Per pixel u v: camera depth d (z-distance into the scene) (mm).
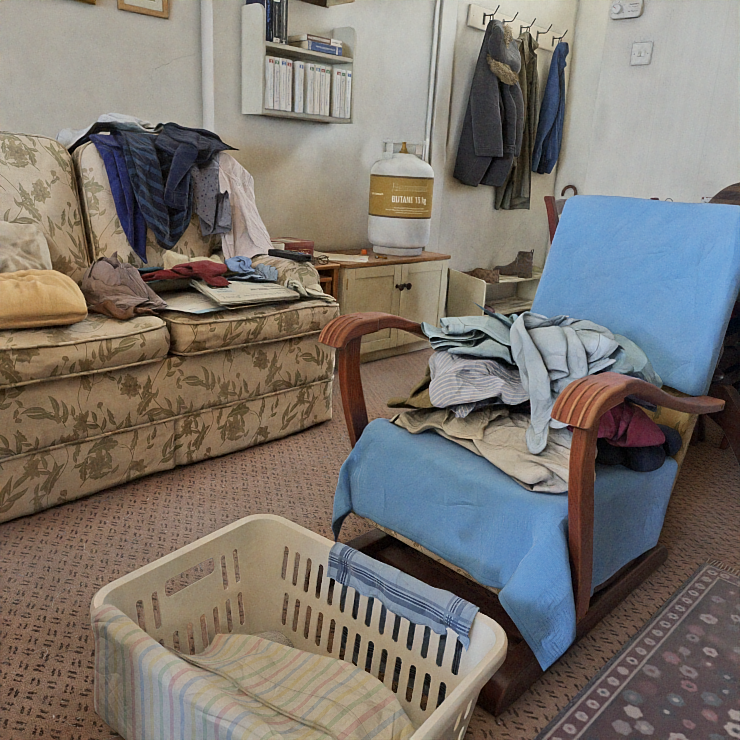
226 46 2750
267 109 2795
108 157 2199
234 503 1879
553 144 4463
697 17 2721
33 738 1099
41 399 1698
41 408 1702
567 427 1322
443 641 1157
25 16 2285
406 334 3404
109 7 2469
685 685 1288
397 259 3221
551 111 4327
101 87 2517
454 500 1329
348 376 1481
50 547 1624
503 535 1249
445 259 3496
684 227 1673
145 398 1905
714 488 2142
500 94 3811
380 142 3493
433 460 1373
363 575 1203
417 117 3644
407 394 2859
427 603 1121
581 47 4505
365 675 1062
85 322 1793
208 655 1202
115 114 2362
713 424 2711
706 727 1191
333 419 2534
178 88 2730
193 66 2753
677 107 2832
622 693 1259
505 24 3956
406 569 1559
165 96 2700
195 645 1246
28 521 1731
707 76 2732
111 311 1835
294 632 1325
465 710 1009
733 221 1600
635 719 1200
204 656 1195
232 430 2159
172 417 1984
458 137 3927
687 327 1624
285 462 2152
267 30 2707
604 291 1777
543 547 1181
